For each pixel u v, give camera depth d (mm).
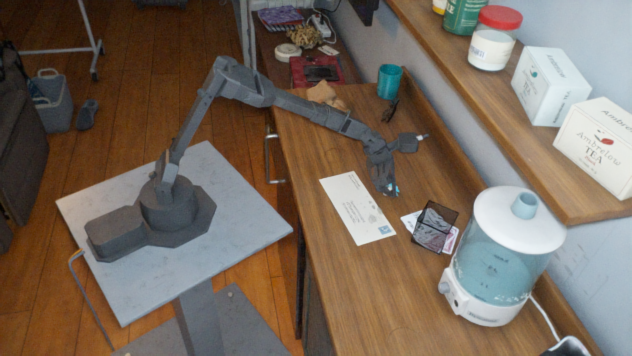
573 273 942
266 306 1926
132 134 2718
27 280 1954
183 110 2921
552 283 968
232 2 4005
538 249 784
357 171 1287
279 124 1430
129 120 2816
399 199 1215
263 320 1863
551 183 674
